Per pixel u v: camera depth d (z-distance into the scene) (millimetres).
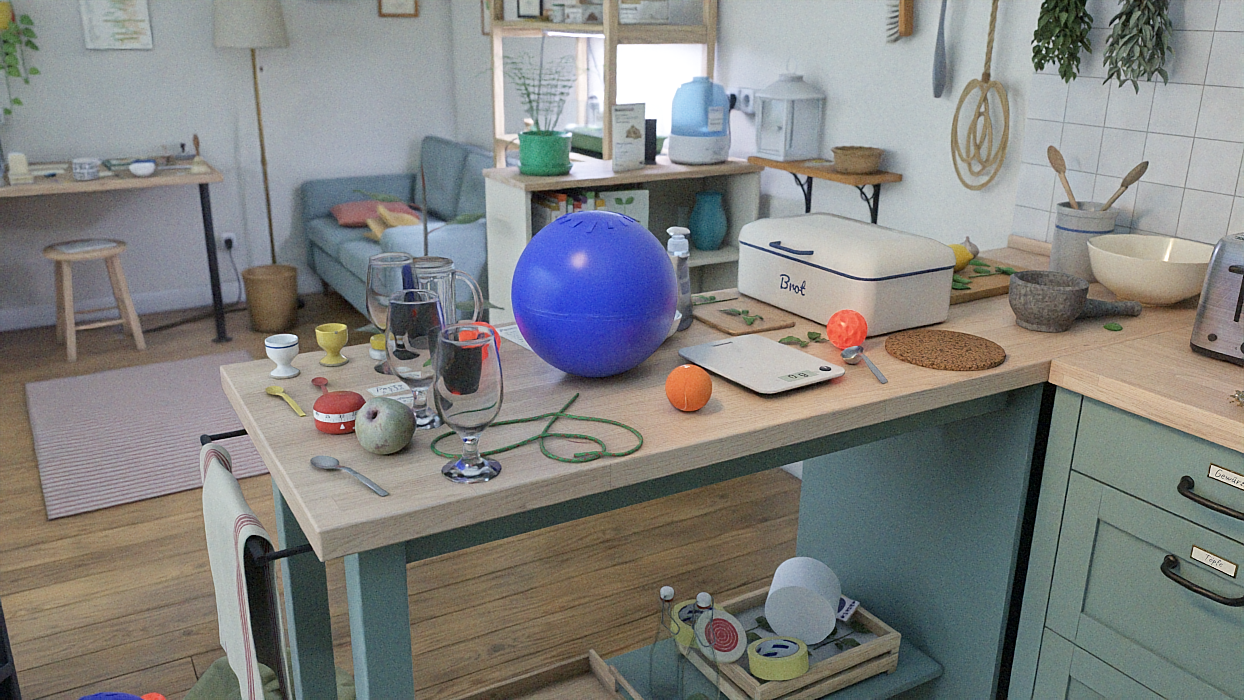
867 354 1650
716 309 1857
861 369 1581
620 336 1424
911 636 2028
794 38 2983
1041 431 2122
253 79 4709
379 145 5272
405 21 5160
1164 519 1532
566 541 2863
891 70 2672
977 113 2392
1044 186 2311
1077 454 1649
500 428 1347
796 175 2982
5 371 4136
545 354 1473
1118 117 2129
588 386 1499
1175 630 1553
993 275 2071
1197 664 1530
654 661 1969
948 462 1870
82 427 3588
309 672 1679
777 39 3050
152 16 4591
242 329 4699
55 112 4508
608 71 3122
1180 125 2018
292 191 5118
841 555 2181
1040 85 2280
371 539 1116
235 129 4901
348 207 4834
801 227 1868
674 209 3333
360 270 4268
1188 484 1477
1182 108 2009
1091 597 1676
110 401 3825
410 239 3967
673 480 1402
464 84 5238
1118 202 2159
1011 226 2416
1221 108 1944
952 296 1925
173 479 3201
